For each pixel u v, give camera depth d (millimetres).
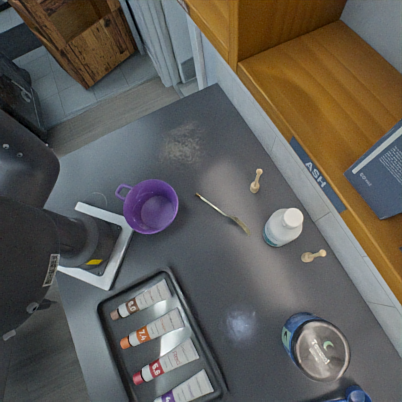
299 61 220
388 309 405
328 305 481
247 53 223
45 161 332
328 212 456
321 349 378
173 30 1459
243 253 534
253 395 441
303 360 375
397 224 163
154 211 583
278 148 534
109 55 1868
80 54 1692
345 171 174
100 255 504
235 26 195
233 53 225
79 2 1801
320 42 226
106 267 537
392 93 199
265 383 446
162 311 505
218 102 677
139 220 564
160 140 653
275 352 462
